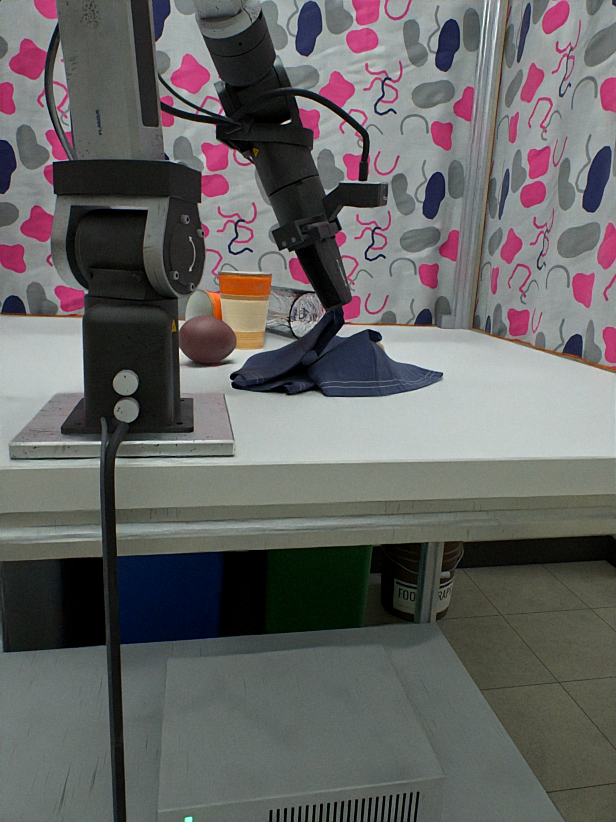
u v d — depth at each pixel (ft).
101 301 1.393
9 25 3.393
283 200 2.010
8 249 3.693
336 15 3.671
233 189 3.832
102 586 6.280
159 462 1.333
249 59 1.794
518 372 2.633
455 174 4.074
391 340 3.450
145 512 1.379
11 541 1.343
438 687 3.950
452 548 5.799
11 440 1.432
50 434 1.364
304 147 1.996
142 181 1.317
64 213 1.405
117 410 1.355
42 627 4.478
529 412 1.937
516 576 6.923
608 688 5.155
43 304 3.773
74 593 5.052
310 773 2.834
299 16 3.614
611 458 1.529
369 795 2.799
